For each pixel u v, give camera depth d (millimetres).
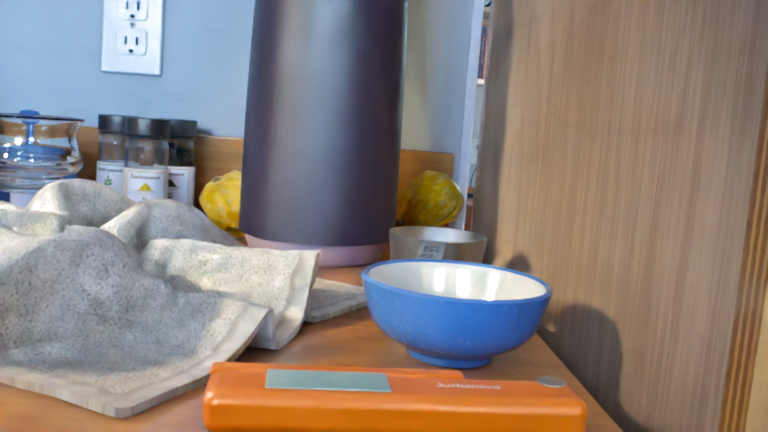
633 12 395
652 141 359
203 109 864
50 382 301
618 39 415
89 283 338
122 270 348
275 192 589
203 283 447
